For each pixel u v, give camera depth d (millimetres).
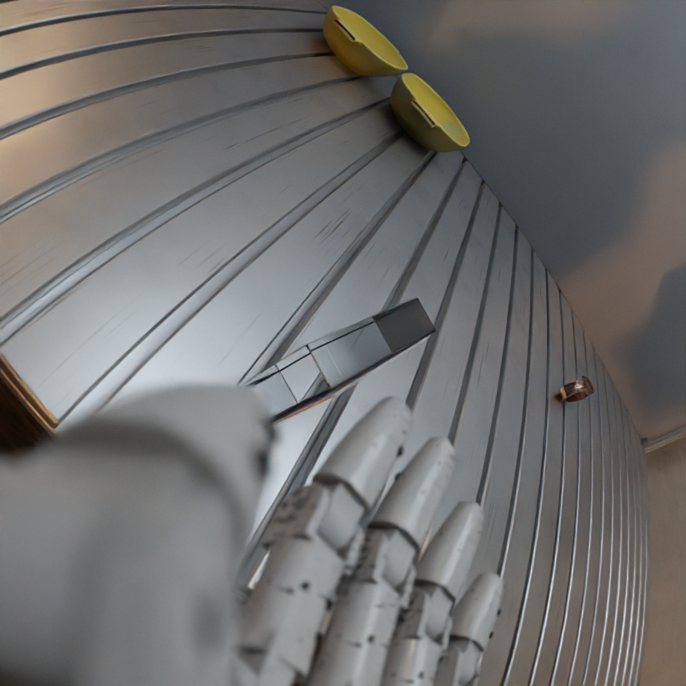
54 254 200
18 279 181
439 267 488
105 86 265
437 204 569
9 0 222
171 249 255
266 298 293
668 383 865
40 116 223
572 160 715
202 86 342
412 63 720
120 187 245
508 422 453
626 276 788
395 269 420
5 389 799
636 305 809
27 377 168
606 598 483
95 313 206
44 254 195
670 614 669
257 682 51
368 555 93
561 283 853
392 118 612
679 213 674
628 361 881
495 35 638
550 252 828
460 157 763
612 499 632
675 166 632
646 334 831
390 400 112
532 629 337
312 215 367
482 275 570
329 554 79
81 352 193
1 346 164
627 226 736
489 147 762
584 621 414
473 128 753
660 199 679
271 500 231
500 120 726
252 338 271
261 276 298
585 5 539
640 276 775
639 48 542
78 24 266
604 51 576
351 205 416
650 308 799
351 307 350
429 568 105
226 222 296
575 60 609
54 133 222
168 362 225
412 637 87
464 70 696
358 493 93
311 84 486
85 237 217
